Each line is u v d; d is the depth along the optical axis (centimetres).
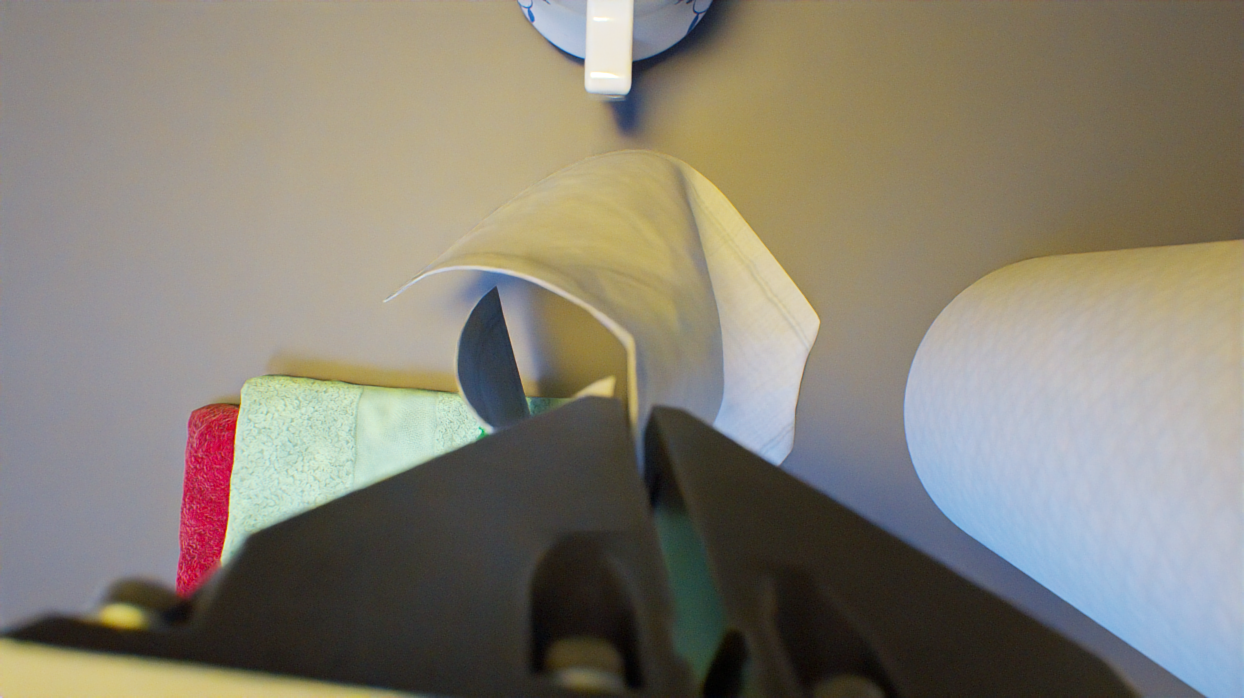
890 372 39.5
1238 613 18.7
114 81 39.2
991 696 6.8
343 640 5.9
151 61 39.2
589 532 8.1
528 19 38.8
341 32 39.0
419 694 5.6
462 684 5.7
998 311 33.8
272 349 39.9
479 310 31.7
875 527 9.4
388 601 6.4
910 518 39.9
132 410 40.1
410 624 6.2
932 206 39.1
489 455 9.2
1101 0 38.4
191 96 39.2
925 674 6.9
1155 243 39.0
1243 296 21.5
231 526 36.9
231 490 36.7
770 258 39.0
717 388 21.2
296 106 39.2
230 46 39.1
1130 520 22.3
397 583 6.7
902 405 39.6
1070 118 38.7
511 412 34.4
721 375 22.8
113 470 40.3
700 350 19.2
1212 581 19.3
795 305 38.7
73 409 40.2
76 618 5.6
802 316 38.6
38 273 39.8
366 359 39.8
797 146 39.0
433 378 39.9
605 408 11.3
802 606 7.8
